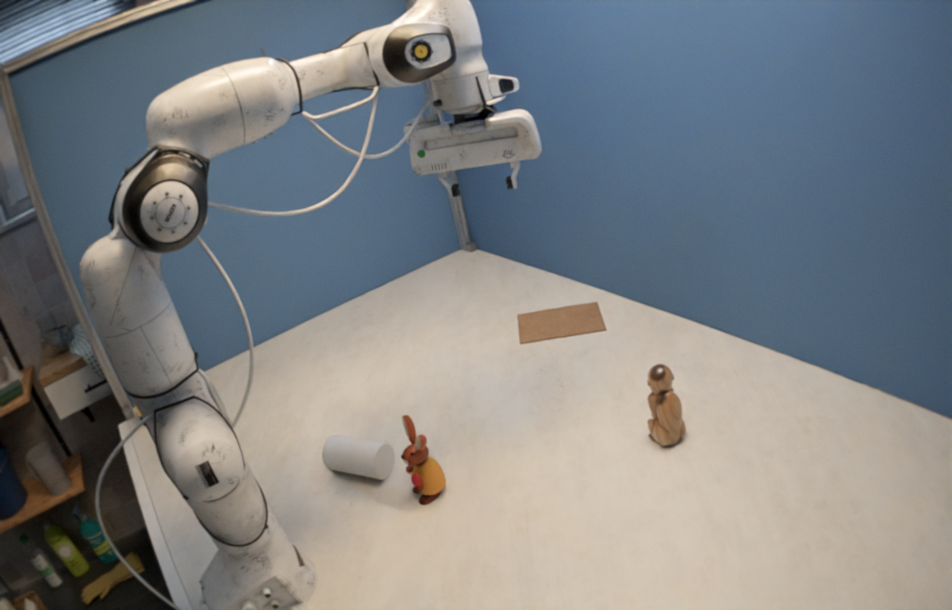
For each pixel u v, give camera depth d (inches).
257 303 69.01
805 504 34.18
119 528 83.81
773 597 29.03
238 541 32.71
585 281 67.14
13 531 72.66
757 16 36.64
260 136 28.59
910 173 32.32
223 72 26.19
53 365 62.37
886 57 29.95
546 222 68.15
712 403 45.43
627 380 50.59
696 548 33.89
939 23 25.35
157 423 30.19
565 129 58.98
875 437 37.05
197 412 29.82
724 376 47.98
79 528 75.91
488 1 58.49
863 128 34.03
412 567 37.49
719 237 49.52
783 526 33.26
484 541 38.43
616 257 61.43
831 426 39.49
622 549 35.36
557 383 52.35
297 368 63.60
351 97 68.29
